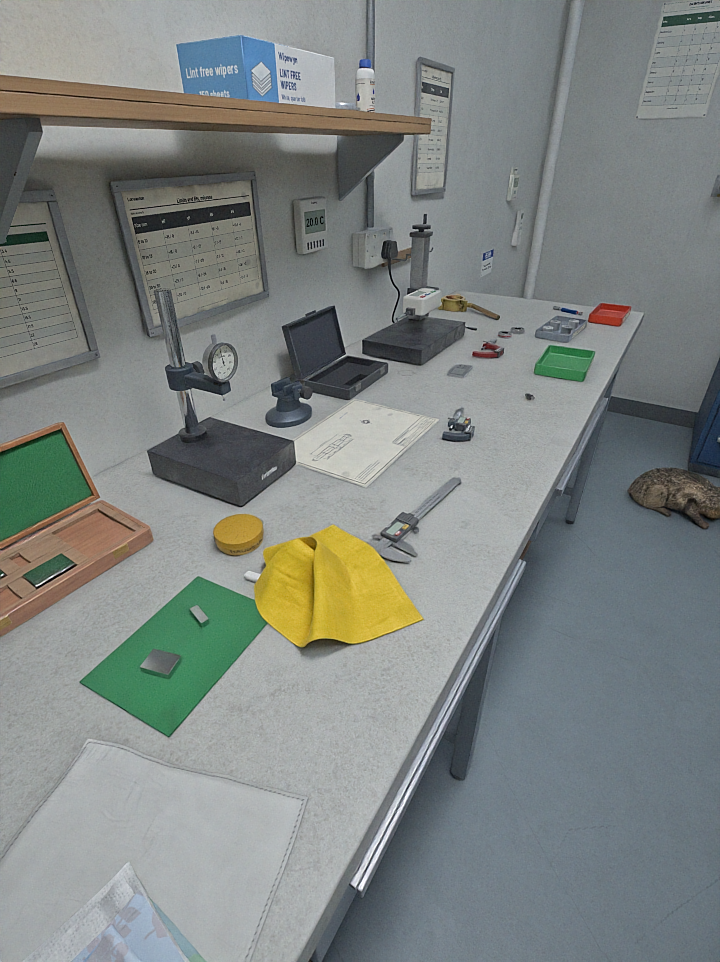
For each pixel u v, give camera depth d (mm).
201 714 502
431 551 704
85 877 386
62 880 384
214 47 711
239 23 878
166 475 854
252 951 352
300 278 1206
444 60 1479
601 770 1324
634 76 2369
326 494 824
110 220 785
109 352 845
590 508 2294
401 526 725
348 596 619
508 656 1626
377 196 1383
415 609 613
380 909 1086
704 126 2324
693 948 1027
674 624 1728
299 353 1175
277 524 759
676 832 1202
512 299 1897
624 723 1432
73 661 557
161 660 543
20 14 621
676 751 1364
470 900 1097
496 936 1046
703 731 1410
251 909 371
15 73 633
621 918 1069
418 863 1155
